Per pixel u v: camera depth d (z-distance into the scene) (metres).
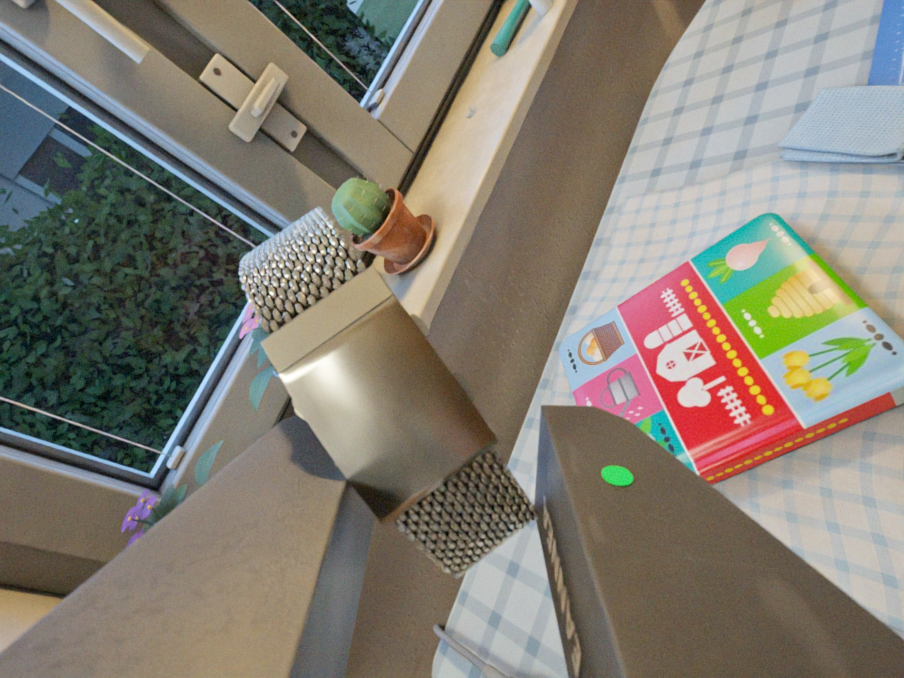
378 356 0.080
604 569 0.062
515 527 0.096
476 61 0.799
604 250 0.546
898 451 0.300
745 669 0.051
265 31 0.599
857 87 0.414
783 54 0.505
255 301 0.090
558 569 0.082
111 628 0.056
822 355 0.324
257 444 0.087
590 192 0.775
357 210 0.566
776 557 0.064
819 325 0.333
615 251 0.531
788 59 0.498
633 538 0.067
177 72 0.546
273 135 0.611
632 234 0.526
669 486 0.076
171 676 0.051
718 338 0.376
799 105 0.464
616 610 0.057
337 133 0.661
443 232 0.610
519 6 0.737
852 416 0.310
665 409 0.379
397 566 0.590
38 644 0.054
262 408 0.618
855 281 0.360
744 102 0.510
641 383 0.402
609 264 0.528
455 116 0.753
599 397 0.423
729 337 0.371
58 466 0.516
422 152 0.765
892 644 0.053
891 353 0.301
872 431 0.313
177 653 0.053
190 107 0.555
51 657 0.053
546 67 0.667
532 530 0.445
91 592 0.060
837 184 0.402
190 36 0.568
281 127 0.616
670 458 0.082
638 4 0.829
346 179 0.691
